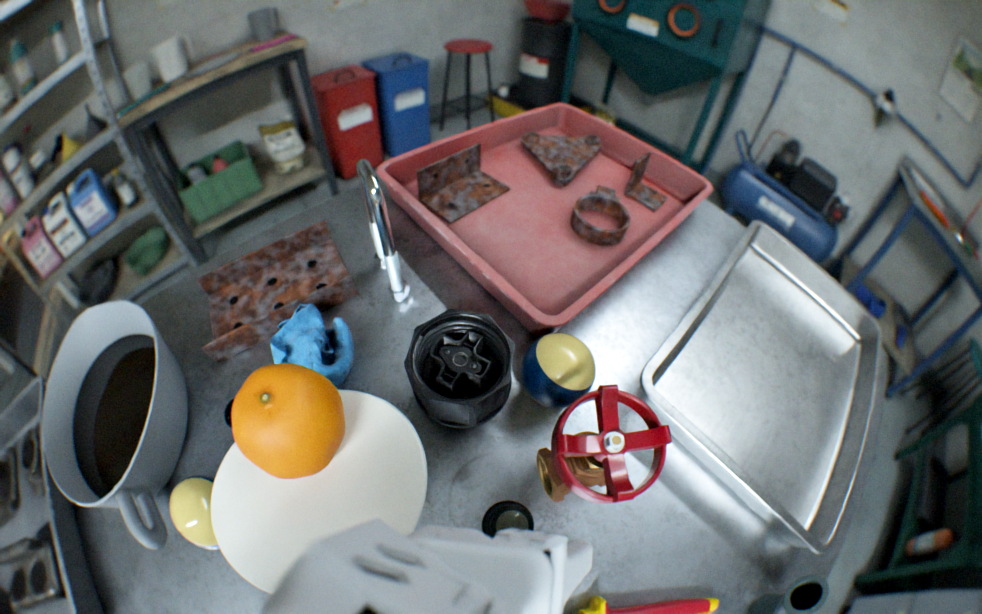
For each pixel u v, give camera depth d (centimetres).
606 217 41.8
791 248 35.7
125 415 19.5
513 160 49.1
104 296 110.8
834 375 27.3
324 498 14.8
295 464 12.9
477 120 245.4
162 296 31.0
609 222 41.3
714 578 16.7
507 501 21.8
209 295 31.4
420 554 7.7
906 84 71.1
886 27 64.3
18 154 43.5
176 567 13.8
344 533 6.5
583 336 31.3
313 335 25.3
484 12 205.0
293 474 13.2
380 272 35.1
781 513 16.4
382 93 173.1
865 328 29.2
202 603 12.4
